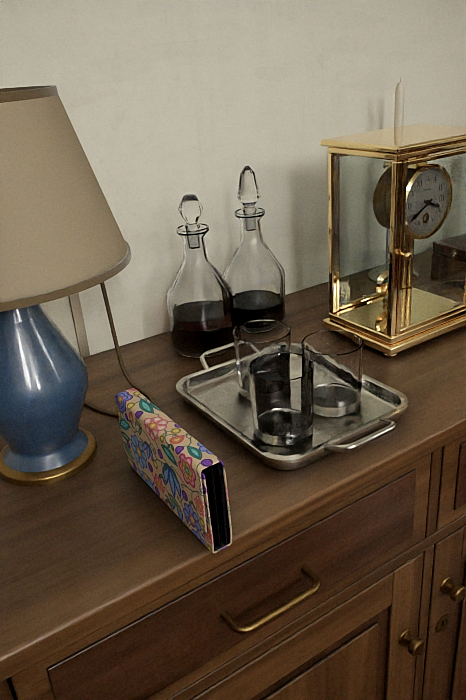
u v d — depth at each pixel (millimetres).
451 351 970
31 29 860
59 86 903
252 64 1061
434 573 914
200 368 978
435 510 860
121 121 969
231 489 702
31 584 594
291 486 700
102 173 979
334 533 742
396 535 819
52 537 651
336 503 707
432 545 888
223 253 1151
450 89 1337
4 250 562
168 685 666
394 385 888
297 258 1252
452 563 934
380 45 1197
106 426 842
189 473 588
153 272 1083
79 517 677
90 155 960
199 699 707
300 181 1195
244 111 1081
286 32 1078
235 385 912
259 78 1077
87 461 762
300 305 1187
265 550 686
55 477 735
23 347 682
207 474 583
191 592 641
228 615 671
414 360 952
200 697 707
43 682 574
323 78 1150
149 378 960
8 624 553
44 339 696
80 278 602
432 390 868
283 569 711
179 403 884
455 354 960
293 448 759
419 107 1304
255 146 1116
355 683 893
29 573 607
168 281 1105
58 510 690
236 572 668
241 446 777
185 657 666
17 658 531
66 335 1032
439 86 1316
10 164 559
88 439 792
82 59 909
